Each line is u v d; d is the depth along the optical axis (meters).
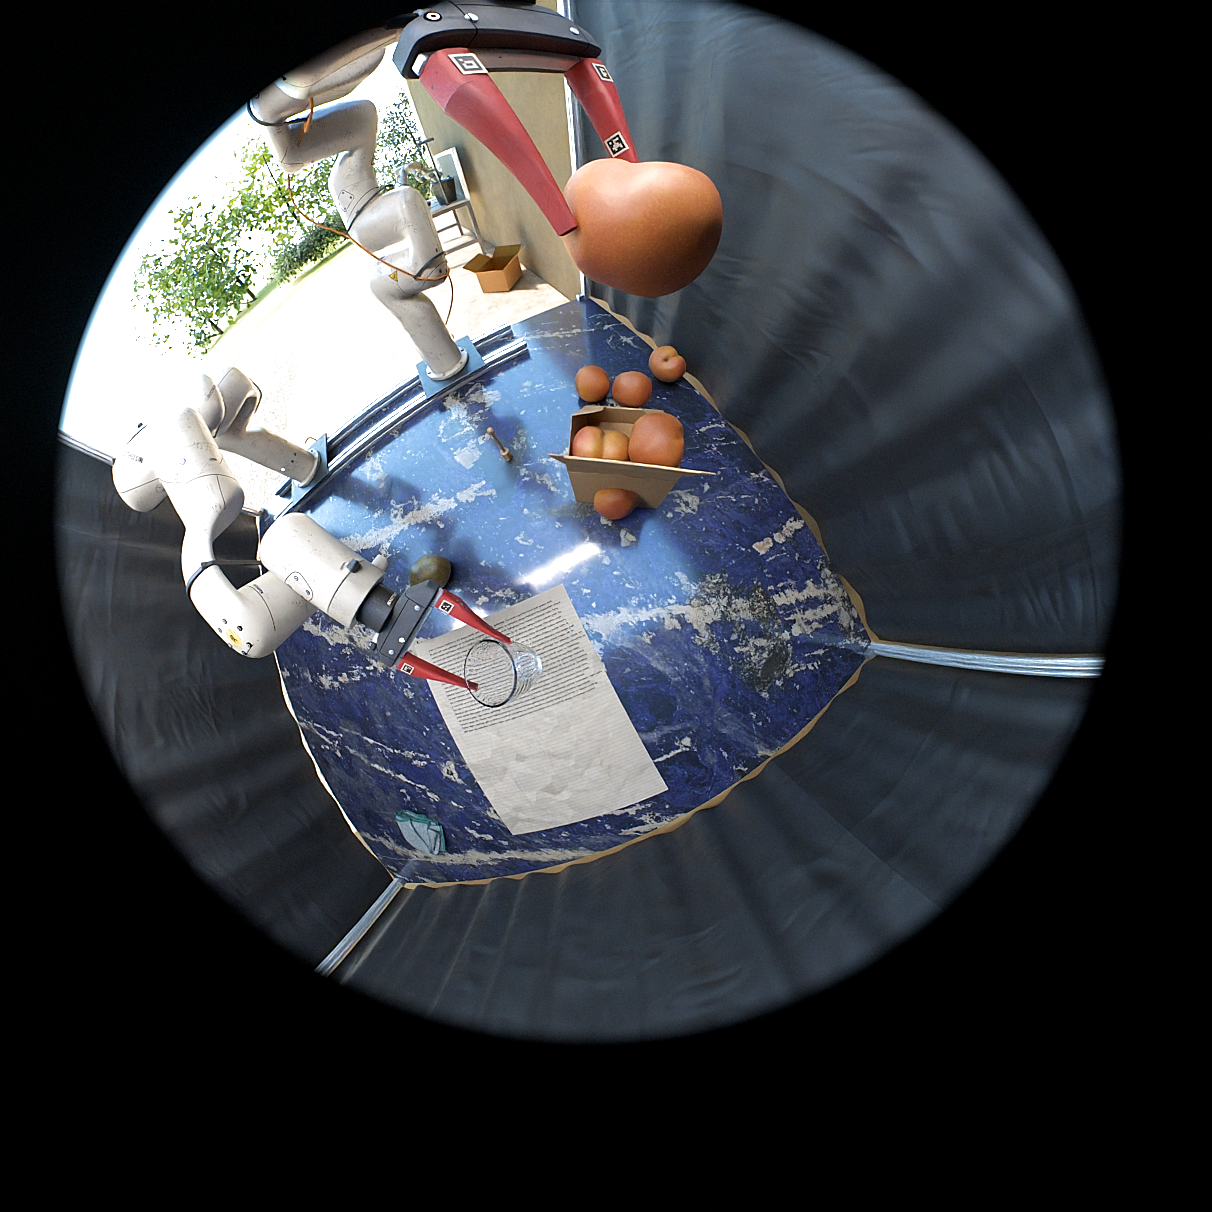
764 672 0.391
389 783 0.338
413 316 0.401
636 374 0.476
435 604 0.251
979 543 0.141
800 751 0.313
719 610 0.432
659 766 0.354
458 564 0.477
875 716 0.246
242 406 0.289
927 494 0.214
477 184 1.480
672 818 0.314
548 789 0.347
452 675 0.271
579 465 0.334
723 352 0.451
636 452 0.325
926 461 0.201
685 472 0.224
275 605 0.154
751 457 0.513
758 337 0.351
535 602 0.452
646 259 0.090
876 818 0.108
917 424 0.188
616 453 0.347
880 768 0.168
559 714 0.393
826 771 0.237
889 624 0.332
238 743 0.186
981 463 0.127
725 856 0.195
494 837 0.307
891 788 0.129
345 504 0.531
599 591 0.453
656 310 0.537
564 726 0.386
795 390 0.353
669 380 0.540
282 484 0.536
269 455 0.389
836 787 0.197
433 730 0.383
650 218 0.072
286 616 0.164
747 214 0.217
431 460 0.547
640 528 0.482
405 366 1.676
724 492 0.493
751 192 0.184
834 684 0.365
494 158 1.007
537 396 0.580
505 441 0.549
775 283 0.264
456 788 0.344
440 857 0.277
